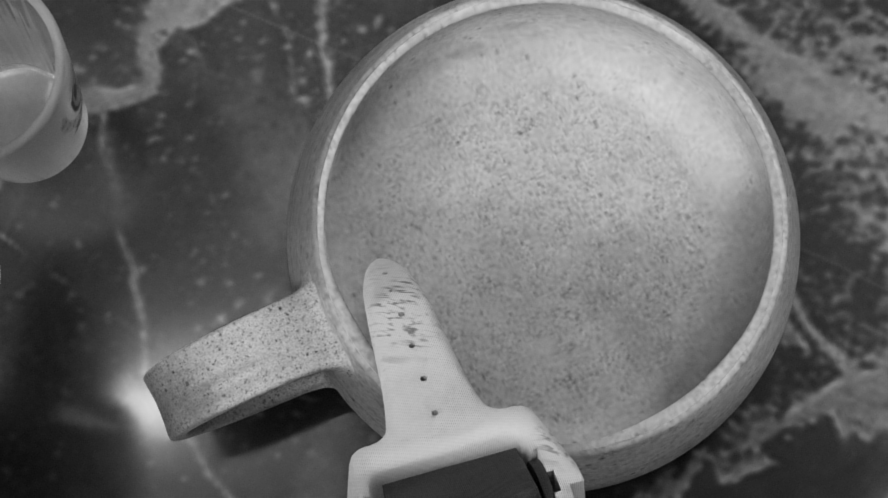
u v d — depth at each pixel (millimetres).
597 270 412
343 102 367
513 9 398
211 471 411
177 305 417
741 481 412
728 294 406
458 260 412
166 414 365
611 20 398
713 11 431
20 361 415
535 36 411
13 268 419
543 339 409
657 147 415
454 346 408
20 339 416
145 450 412
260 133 425
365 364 356
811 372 416
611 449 354
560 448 311
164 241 420
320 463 411
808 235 422
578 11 398
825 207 423
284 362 357
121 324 417
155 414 413
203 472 411
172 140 424
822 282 420
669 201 413
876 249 421
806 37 430
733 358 357
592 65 415
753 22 431
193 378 358
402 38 368
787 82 428
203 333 416
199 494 410
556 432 401
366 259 409
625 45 408
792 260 368
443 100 415
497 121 417
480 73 415
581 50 413
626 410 403
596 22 403
